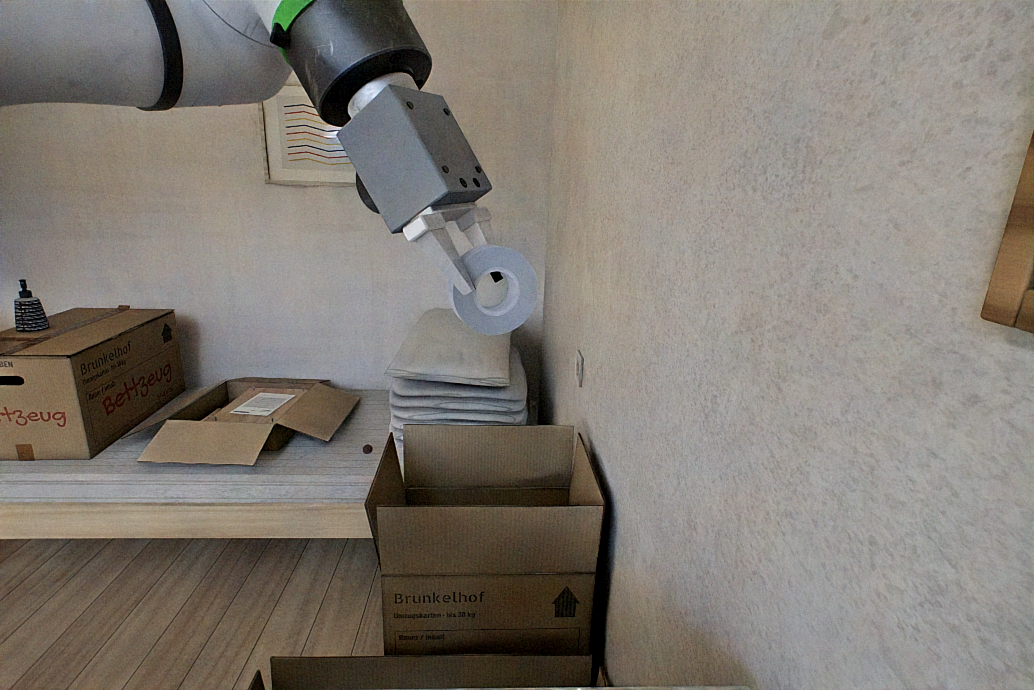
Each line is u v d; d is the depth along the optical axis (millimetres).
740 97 559
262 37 468
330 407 2202
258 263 2477
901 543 331
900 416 334
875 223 359
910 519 324
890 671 339
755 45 530
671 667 728
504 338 2045
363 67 406
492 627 1078
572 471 1326
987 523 275
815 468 418
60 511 1784
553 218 2237
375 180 428
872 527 356
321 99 418
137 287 2485
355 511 1831
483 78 2301
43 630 1711
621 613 997
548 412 2270
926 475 313
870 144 365
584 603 1075
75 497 1803
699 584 638
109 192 2367
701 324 648
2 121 2273
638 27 966
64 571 1957
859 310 372
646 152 897
